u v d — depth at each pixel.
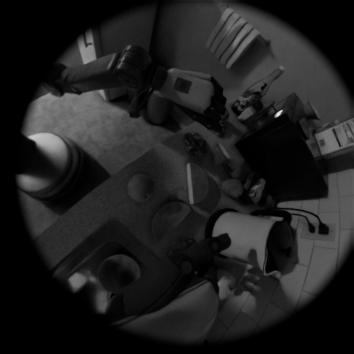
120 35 0.674
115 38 0.670
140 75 0.228
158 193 0.353
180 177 0.397
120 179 0.318
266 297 0.272
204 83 0.264
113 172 1.082
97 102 1.166
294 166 0.391
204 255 0.122
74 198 0.872
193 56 0.831
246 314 0.262
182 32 0.728
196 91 0.268
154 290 0.074
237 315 0.274
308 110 0.440
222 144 0.522
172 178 0.385
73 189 0.832
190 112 0.308
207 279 0.106
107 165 1.072
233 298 0.334
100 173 1.026
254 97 0.512
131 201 0.315
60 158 0.691
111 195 0.297
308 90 0.522
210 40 0.618
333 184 0.389
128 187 0.272
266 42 0.468
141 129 1.320
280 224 0.231
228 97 0.900
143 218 0.316
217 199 0.435
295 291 0.232
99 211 0.273
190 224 0.368
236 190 0.397
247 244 0.244
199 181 0.390
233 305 0.311
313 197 0.431
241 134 0.606
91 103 1.132
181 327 0.059
